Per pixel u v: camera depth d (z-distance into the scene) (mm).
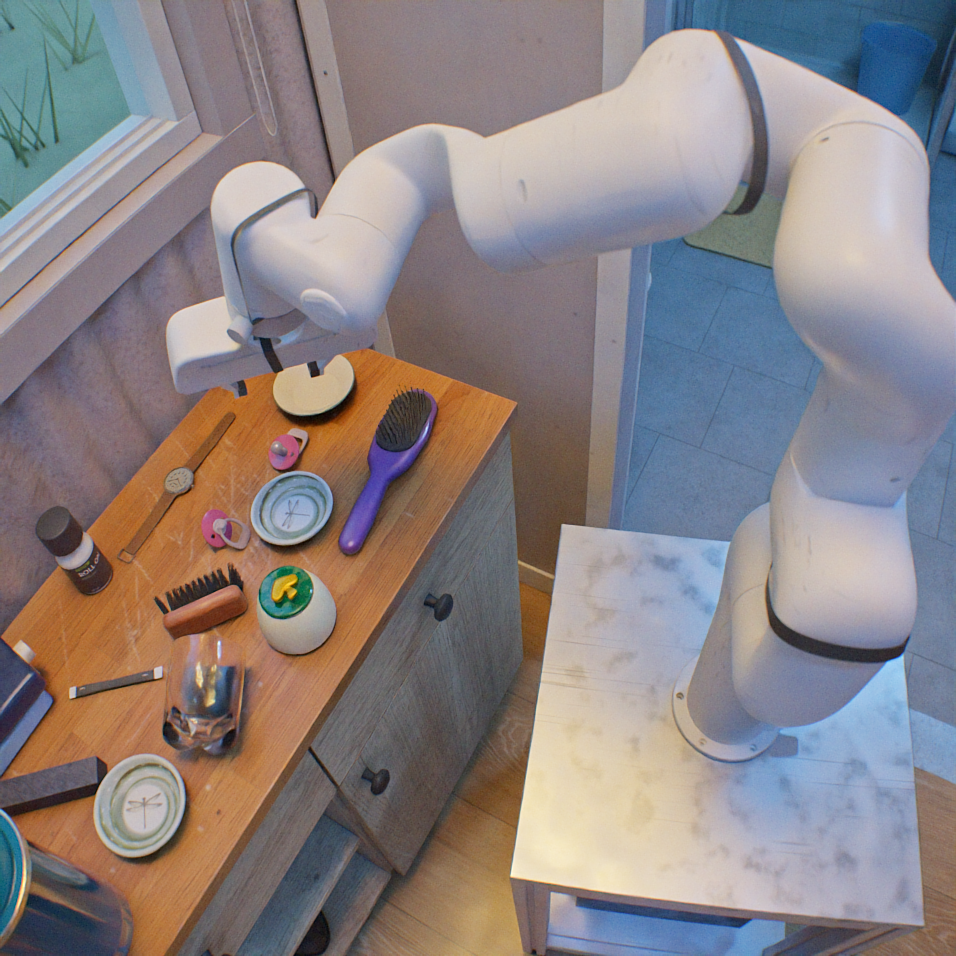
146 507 937
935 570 1612
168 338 685
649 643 887
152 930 646
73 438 873
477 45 859
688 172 378
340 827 1092
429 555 882
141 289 909
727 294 2195
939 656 1495
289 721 759
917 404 386
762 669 526
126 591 868
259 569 868
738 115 397
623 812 778
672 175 381
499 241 460
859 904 690
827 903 696
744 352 2054
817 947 862
